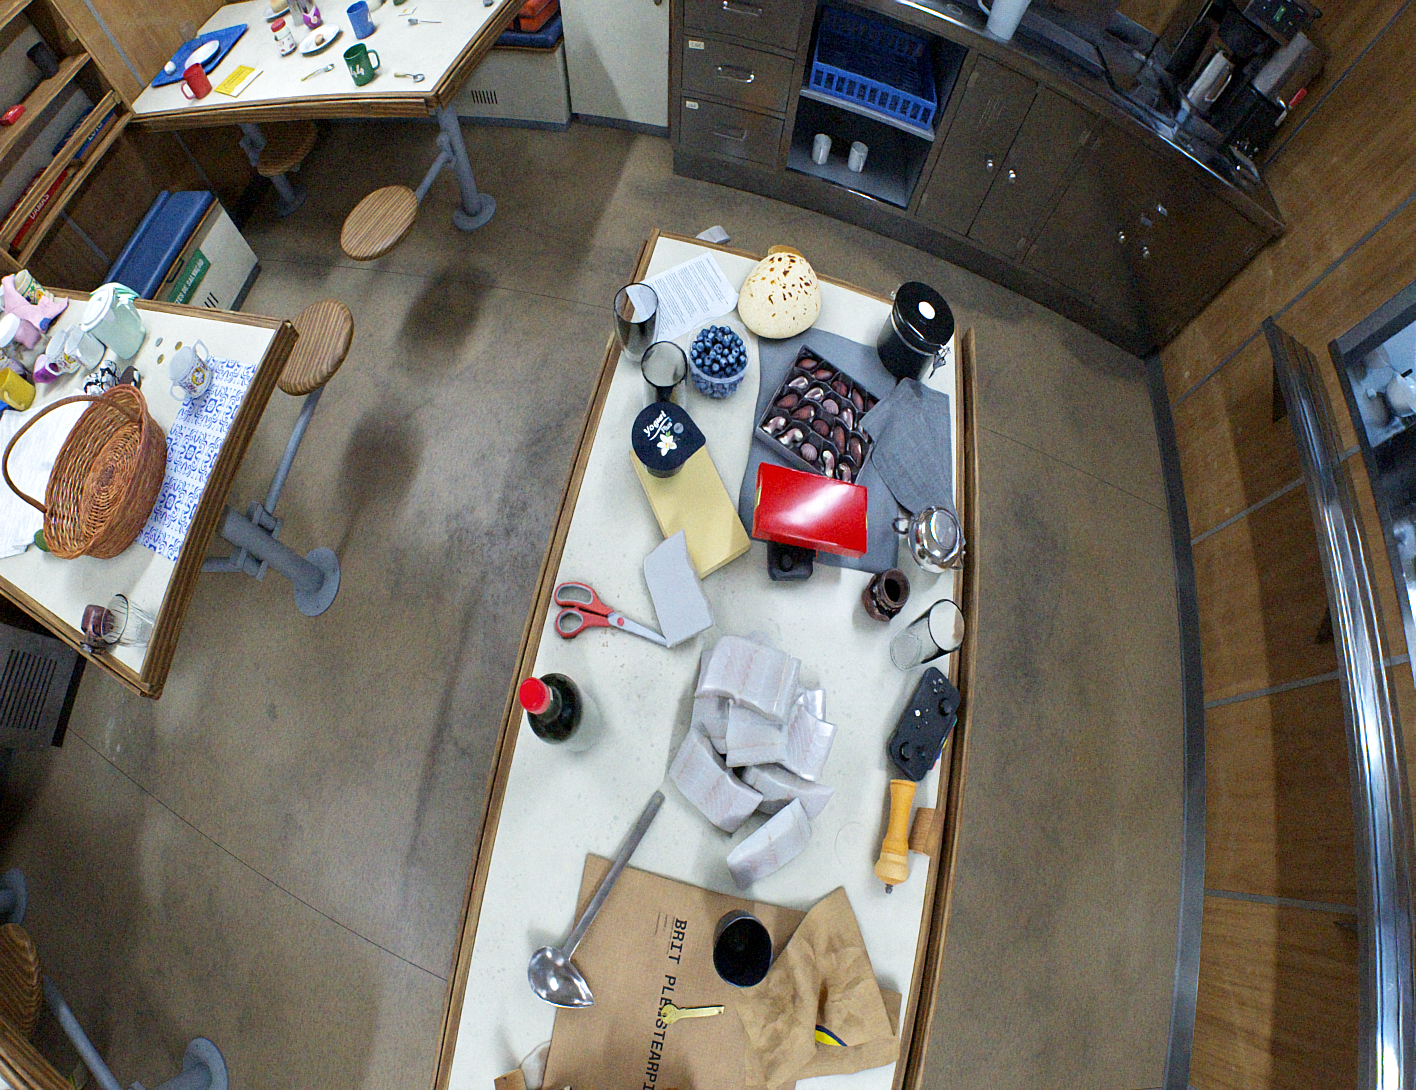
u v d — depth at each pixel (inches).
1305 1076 31.80
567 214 81.03
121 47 45.64
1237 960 44.35
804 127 81.72
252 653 57.76
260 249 77.53
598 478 35.39
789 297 37.83
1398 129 32.78
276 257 76.95
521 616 62.21
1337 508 38.60
